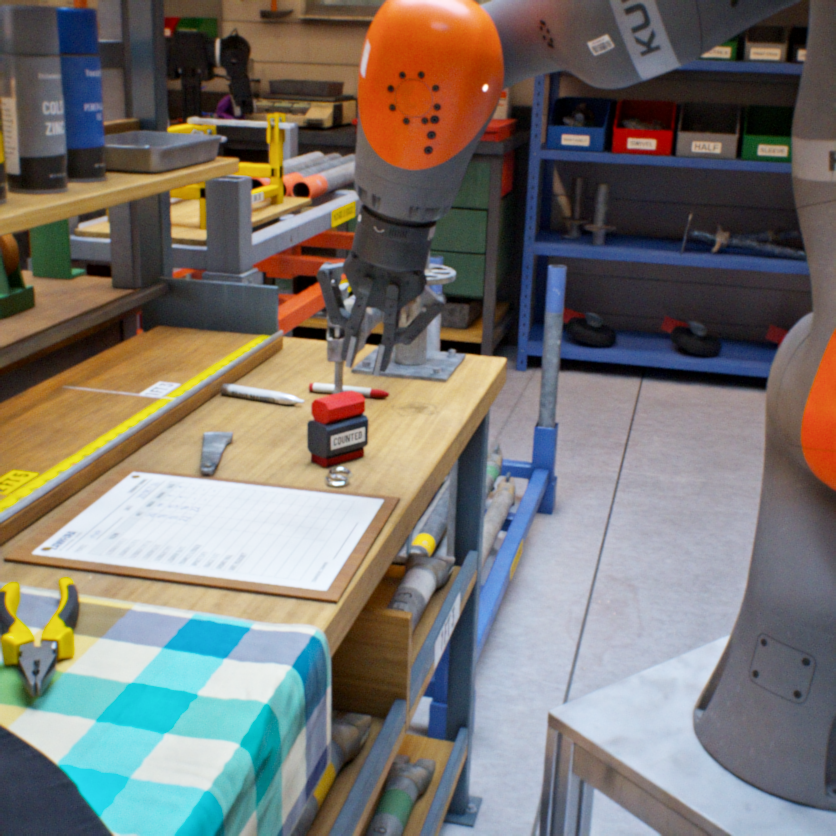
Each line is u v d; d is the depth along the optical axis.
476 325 4.606
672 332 4.605
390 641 1.404
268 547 1.101
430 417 1.502
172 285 1.795
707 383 4.584
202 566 1.058
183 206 2.390
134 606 0.989
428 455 1.368
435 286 3.175
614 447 3.833
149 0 1.702
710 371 4.489
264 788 0.830
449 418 1.501
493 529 2.738
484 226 4.290
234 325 1.790
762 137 4.211
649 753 1.147
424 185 1.068
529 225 4.483
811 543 1.084
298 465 1.323
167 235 1.830
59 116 1.316
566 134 4.371
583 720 1.198
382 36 1.005
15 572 1.045
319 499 1.217
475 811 2.009
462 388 1.629
